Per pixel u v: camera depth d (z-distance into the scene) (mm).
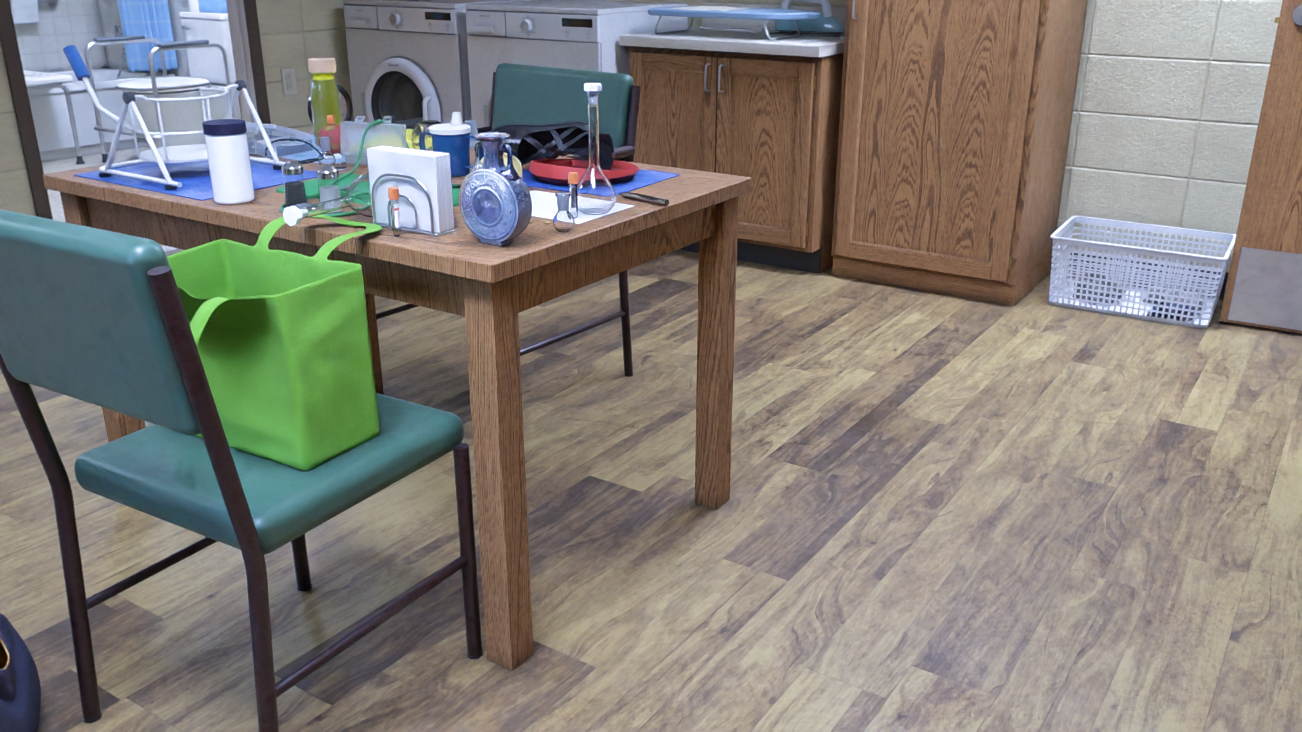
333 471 1591
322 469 1597
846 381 3171
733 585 2152
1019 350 3423
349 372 1620
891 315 3745
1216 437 2816
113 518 2393
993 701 1823
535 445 2754
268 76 4732
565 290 1834
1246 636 1999
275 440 1596
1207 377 3213
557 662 1917
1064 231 3927
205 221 1960
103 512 2418
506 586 1832
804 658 1931
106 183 2142
